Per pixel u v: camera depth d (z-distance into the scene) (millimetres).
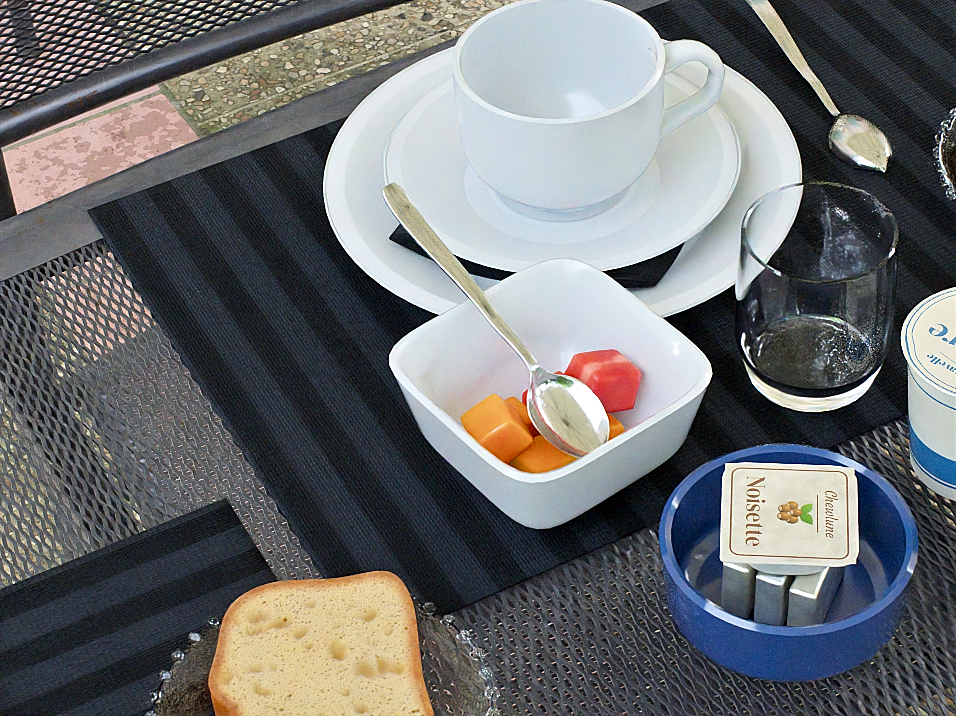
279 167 1133
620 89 1093
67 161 2334
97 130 2367
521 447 948
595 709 1277
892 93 1150
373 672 874
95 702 908
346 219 1069
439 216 1060
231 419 1013
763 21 1183
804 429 993
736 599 905
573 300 992
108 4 1397
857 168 1111
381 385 1024
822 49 1178
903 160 1114
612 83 1094
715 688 901
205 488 988
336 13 1469
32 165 2332
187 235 1101
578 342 1000
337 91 1175
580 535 957
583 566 966
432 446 965
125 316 1066
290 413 1014
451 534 960
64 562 963
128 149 2343
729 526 887
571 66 1097
